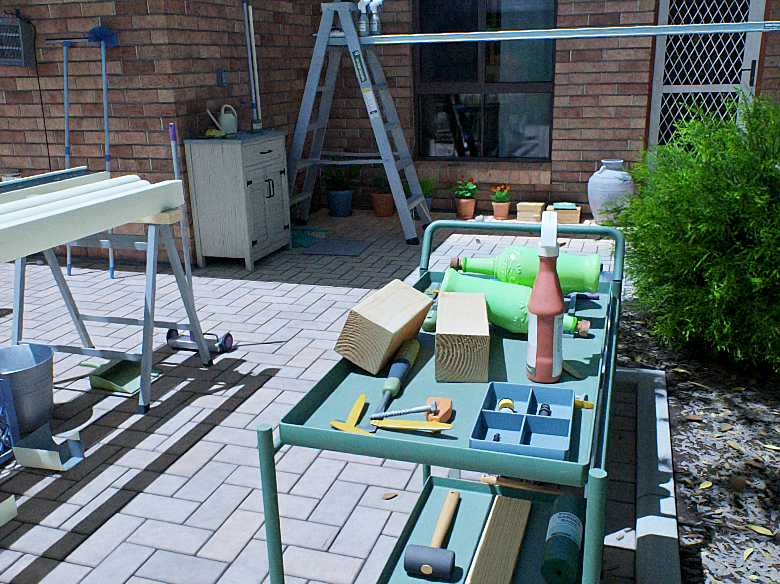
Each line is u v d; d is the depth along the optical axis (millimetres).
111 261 4661
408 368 1238
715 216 2598
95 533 2117
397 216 6342
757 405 2680
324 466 2435
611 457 2444
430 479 1934
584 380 1222
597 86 5772
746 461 2303
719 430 2518
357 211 6604
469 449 956
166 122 4598
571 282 1418
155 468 2451
